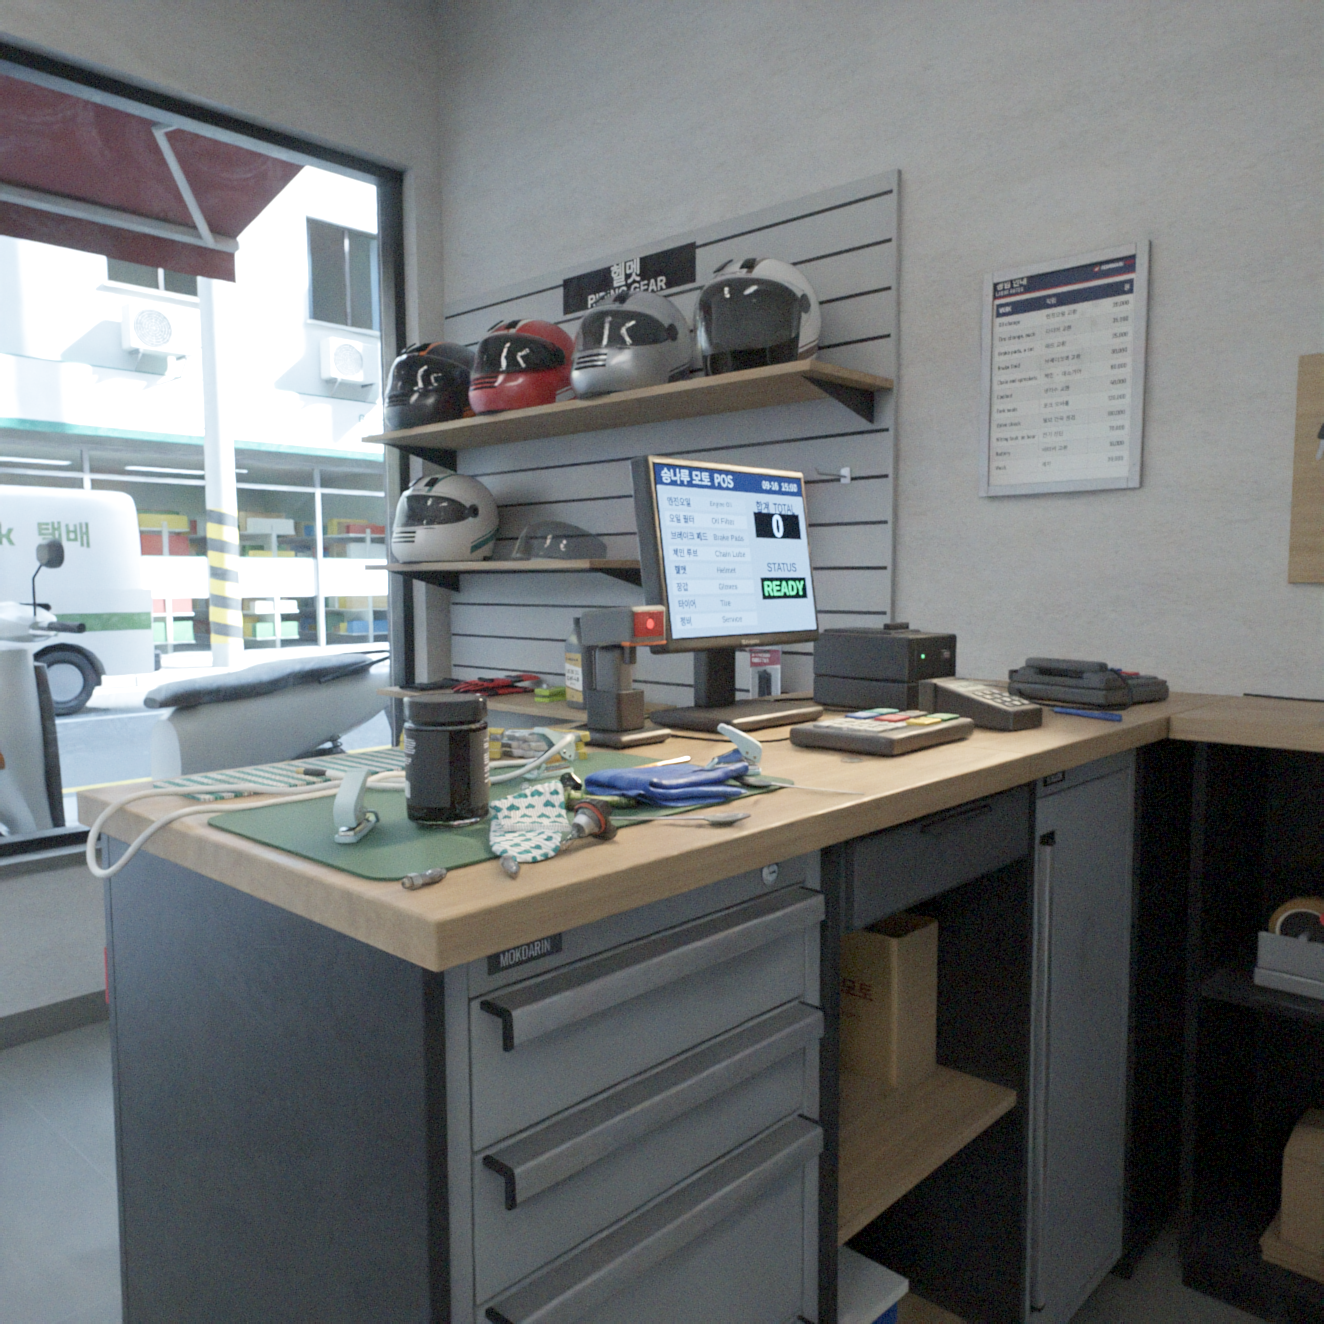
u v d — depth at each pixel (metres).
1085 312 2.055
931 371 2.290
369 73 3.202
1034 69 2.101
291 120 3.035
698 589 1.487
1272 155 1.836
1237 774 1.757
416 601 3.477
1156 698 1.822
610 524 2.957
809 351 2.311
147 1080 1.049
